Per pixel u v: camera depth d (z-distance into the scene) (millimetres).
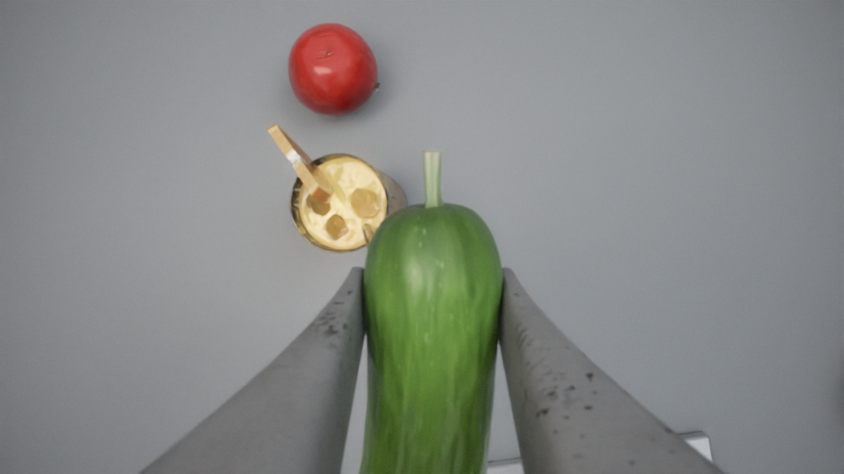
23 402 498
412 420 130
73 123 485
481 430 136
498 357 465
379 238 133
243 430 89
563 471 83
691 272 450
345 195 349
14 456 501
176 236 482
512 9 453
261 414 92
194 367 485
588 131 452
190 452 84
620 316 456
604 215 454
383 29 461
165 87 477
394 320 128
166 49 476
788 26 437
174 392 487
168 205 481
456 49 457
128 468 493
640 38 446
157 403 489
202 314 483
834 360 445
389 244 129
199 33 473
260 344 480
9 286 495
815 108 438
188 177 479
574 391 99
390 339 130
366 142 466
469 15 456
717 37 442
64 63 483
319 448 89
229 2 470
